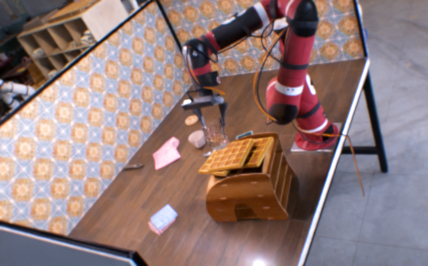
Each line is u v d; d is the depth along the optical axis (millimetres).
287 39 1350
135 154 2472
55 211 2020
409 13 4420
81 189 2152
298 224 1522
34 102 1932
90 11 3672
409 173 2658
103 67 2287
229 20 1463
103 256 773
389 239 2334
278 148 1655
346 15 2167
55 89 2029
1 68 7845
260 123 2182
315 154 1799
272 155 1554
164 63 2725
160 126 2639
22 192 1876
